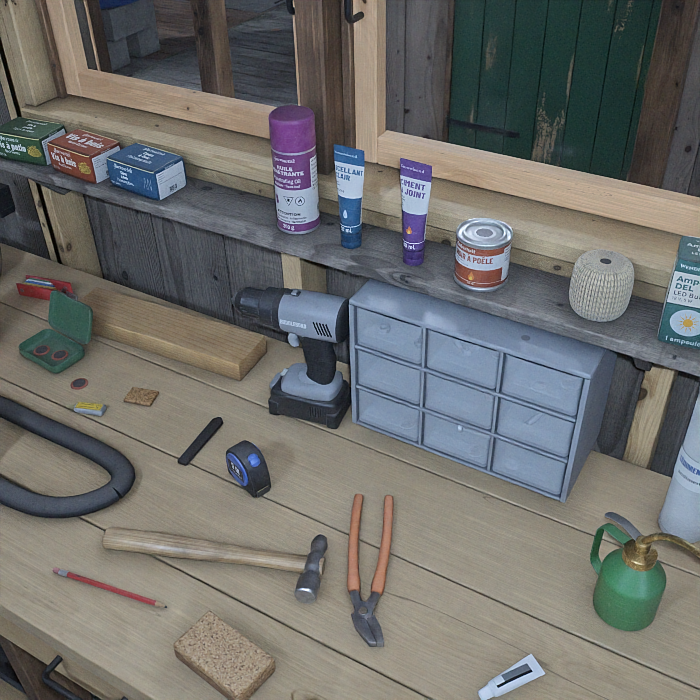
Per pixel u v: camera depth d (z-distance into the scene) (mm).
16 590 1079
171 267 1678
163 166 1298
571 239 1077
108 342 1503
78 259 1736
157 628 1031
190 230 1585
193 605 1056
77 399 1380
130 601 1063
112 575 1096
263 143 1336
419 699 949
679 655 984
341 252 1178
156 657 999
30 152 1418
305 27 1113
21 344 1476
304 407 1306
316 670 981
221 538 1142
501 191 1173
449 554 1112
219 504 1191
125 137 1386
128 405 1365
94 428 1323
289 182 1170
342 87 1196
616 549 1021
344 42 1151
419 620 1032
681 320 970
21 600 1067
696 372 972
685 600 1044
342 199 1144
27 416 1316
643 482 1205
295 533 1146
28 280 1627
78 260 1737
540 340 1045
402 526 1152
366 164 1266
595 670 972
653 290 1065
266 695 957
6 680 1693
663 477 1212
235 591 1072
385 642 1009
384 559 1089
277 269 1521
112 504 1195
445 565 1098
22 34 1414
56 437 1282
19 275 1690
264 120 1322
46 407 1365
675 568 1084
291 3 1134
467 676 970
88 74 1478
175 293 1719
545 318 1042
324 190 1229
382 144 1232
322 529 1151
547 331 1060
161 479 1232
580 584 1068
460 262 1085
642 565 958
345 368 1429
